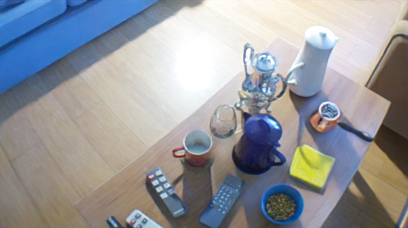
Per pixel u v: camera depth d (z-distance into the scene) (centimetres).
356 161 81.7
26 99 149.3
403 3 128.4
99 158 125.9
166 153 88.1
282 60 118.1
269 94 88.8
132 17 204.3
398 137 126.4
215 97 105.1
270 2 216.2
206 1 217.5
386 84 115.6
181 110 148.1
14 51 141.4
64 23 158.7
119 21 189.1
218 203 73.3
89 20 170.9
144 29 195.1
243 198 76.0
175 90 157.9
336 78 109.5
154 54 178.2
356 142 87.2
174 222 70.7
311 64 93.6
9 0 139.0
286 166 83.2
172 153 81.4
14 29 136.3
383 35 186.2
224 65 171.3
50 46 157.8
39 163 120.9
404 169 112.1
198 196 76.9
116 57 176.0
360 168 116.7
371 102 99.2
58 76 163.3
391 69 111.3
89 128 138.3
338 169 80.4
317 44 89.2
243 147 79.0
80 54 177.3
